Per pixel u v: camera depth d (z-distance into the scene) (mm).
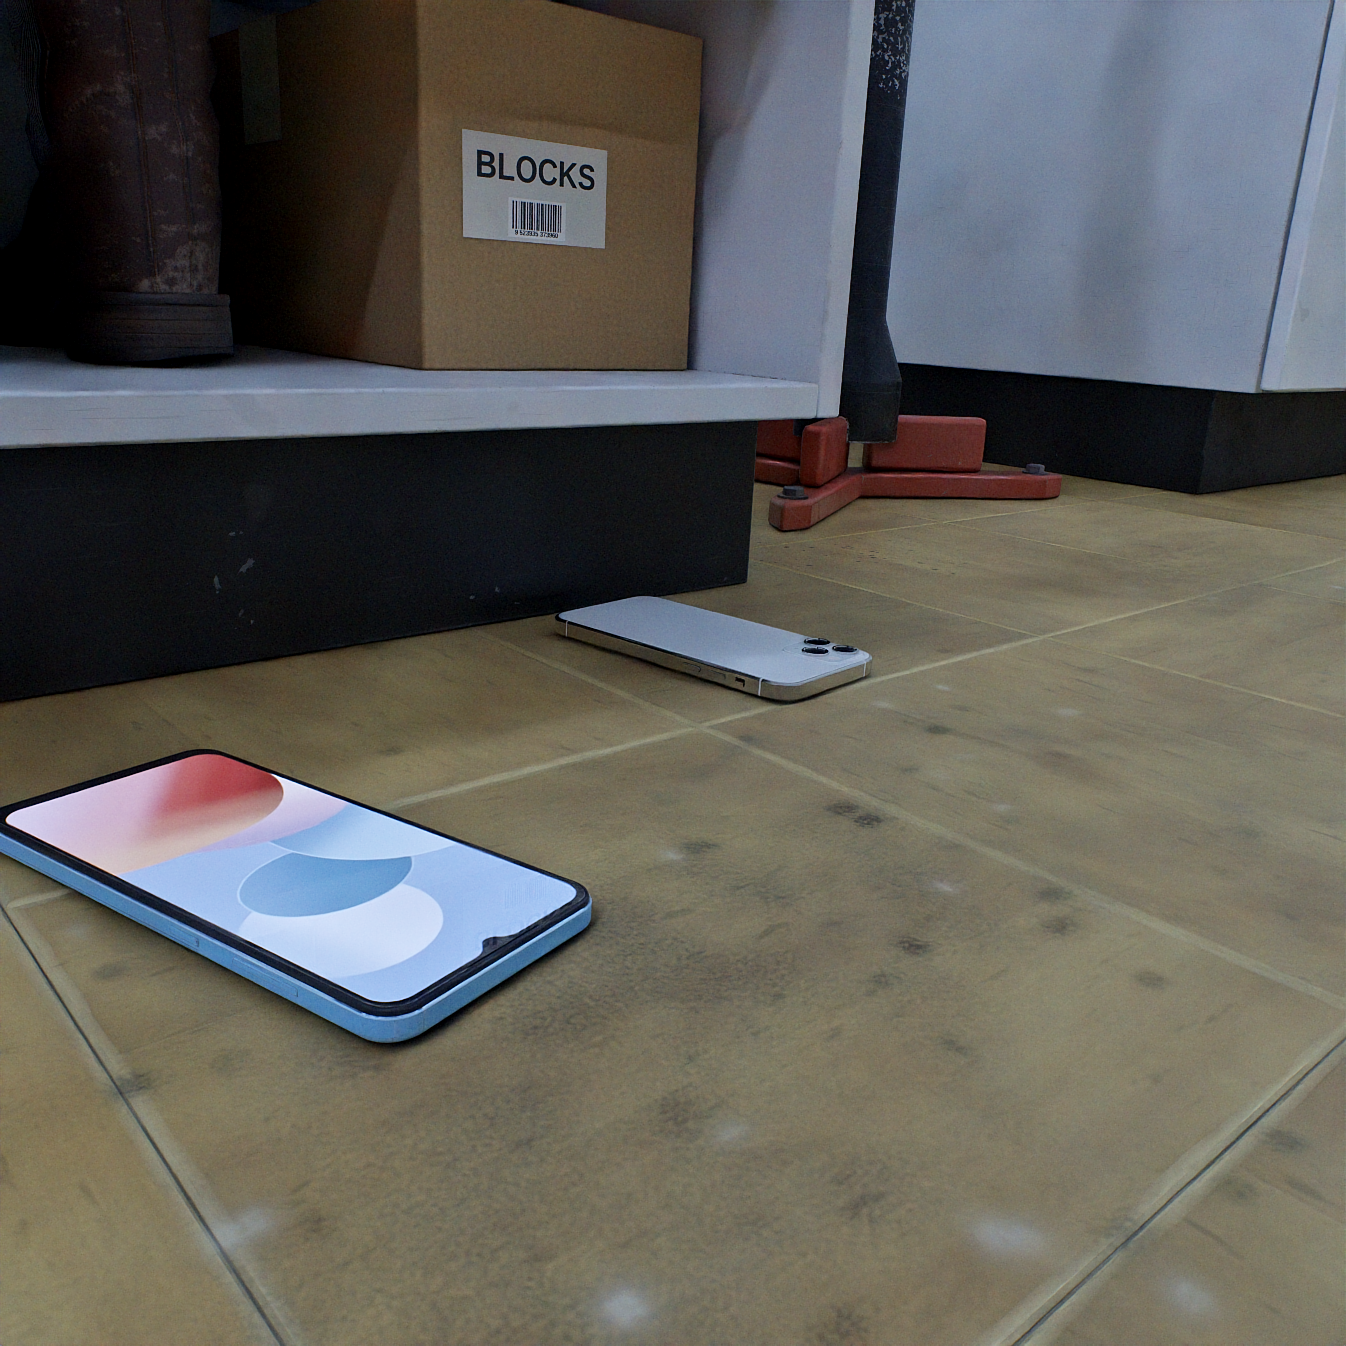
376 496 520
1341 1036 275
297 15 597
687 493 641
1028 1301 196
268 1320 187
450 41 530
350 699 465
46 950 283
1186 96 1087
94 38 454
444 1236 203
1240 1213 217
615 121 597
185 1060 245
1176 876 350
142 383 424
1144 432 1180
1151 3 1097
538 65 561
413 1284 193
